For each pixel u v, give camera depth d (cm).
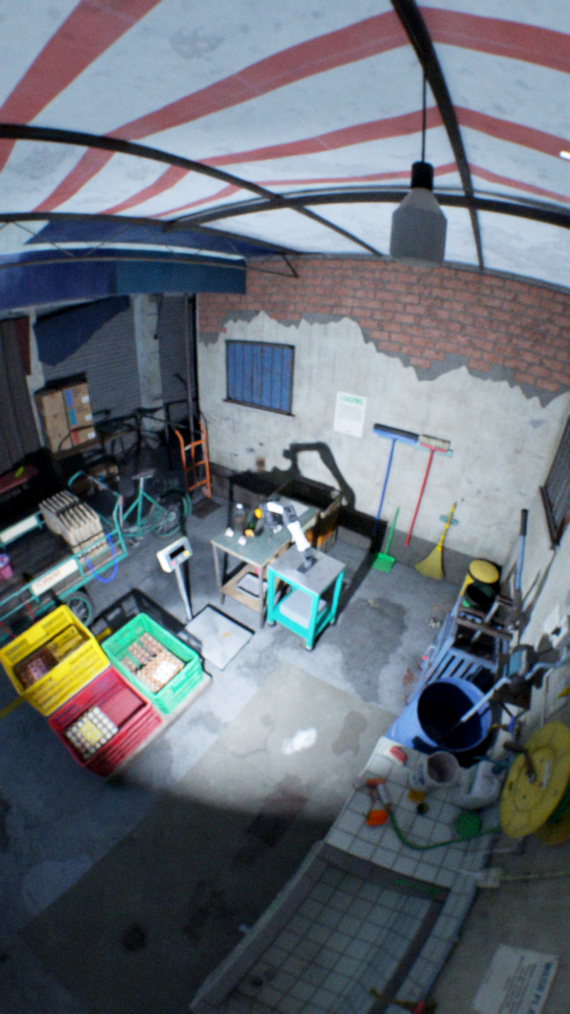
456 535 303.9
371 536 359.7
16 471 336.9
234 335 341.5
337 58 25.5
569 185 43.3
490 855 60.5
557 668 103.5
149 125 45.1
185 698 199.3
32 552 240.5
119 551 257.1
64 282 158.8
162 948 54.9
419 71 27.0
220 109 40.7
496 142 41.7
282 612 262.4
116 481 469.9
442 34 15.8
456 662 176.6
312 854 85.9
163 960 48.0
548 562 167.1
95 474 437.1
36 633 166.1
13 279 128.6
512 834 46.2
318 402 325.1
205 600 295.5
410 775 108.3
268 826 134.9
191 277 246.5
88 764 123.4
